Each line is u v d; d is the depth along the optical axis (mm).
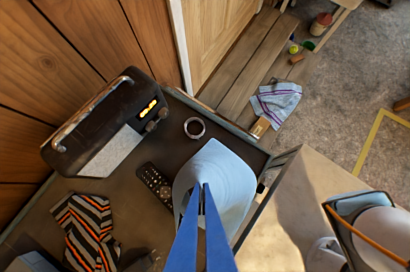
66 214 453
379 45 1780
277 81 1417
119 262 435
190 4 626
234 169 327
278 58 1504
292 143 1524
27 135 384
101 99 331
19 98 334
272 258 433
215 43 1021
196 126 519
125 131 387
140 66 574
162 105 452
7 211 442
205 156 330
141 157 494
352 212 285
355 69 1709
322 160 492
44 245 439
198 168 221
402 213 247
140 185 477
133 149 499
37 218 452
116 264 424
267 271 426
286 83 1408
